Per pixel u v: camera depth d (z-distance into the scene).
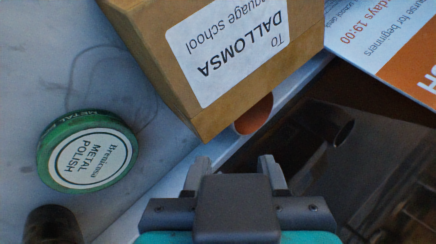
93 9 0.222
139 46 0.182
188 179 0.149
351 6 0.392
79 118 0.240
